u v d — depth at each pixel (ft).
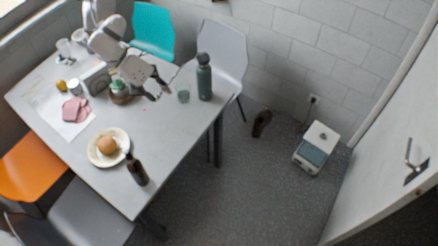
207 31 5.325
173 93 4.150
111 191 3.170
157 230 4.283
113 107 4.008
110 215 3.912
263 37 5.564
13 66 4.453
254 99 7.249
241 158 6.166
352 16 4.022
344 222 3.967
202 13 6.066
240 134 6.574
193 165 6.083
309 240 4.941
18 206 5.203
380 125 4.615
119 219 3.855
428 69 3.007
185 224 5.250
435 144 2.102
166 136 3.663
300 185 5.699
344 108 5.559
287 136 6.503
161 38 6.105
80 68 4.619
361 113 5.342
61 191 5.664
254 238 5.036
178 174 5.949
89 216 3.905
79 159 3.450
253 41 5.811
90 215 3.916
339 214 4.527
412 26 3.419
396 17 3.512
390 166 3.158
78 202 4.019
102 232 3.742
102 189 3.184
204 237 5.079
